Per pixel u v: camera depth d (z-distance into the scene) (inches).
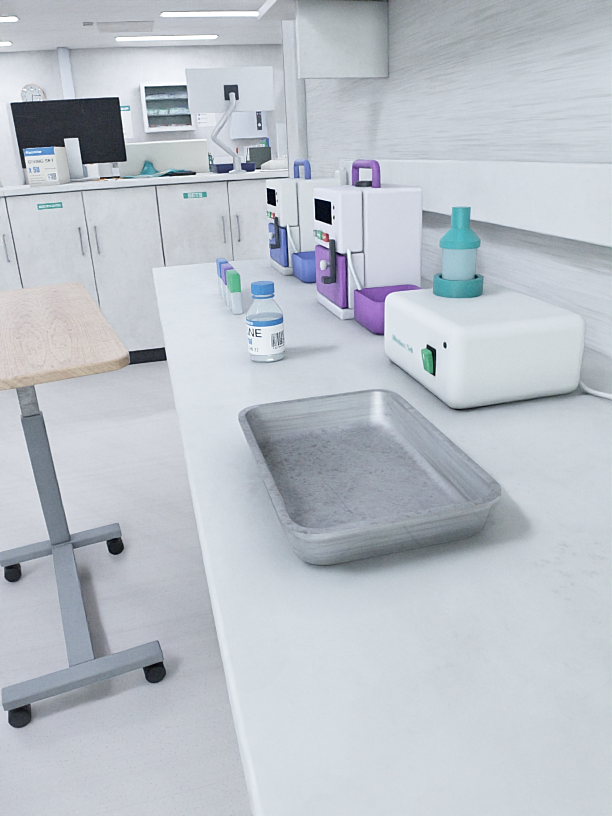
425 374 27.12
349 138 64.28
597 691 12.20
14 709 52.86
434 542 16.93
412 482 20.13
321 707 12.23
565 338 25.27
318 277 43.42
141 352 147.45
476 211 38.26
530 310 26.24
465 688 12.49
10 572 71.95
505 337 24.54
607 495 19.05
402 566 16.31
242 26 283.98
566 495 19.17
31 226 129.94
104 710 54.97
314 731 11.71
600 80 28.94
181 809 46.03
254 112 336.81
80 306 55.13
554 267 34.69
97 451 104.75
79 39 289.33
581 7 29.28
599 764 10.70
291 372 30.86
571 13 30.03
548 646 13.42
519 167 33.23
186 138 342.65
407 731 11.61
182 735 52.31
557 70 31.81
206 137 345.08
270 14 53.62
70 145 143.46
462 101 41.56
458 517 16.62
